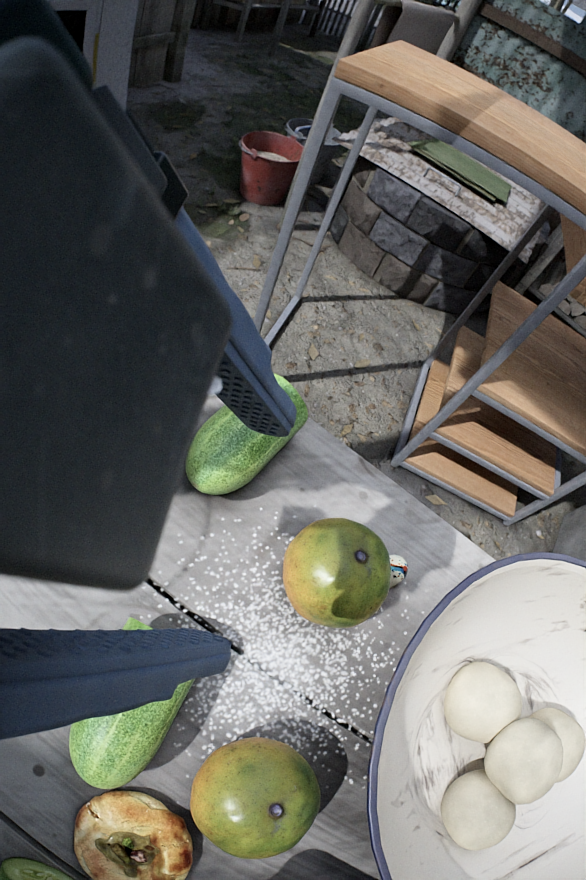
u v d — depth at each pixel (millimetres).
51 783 228
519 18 1427
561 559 306
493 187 1708
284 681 314
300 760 248
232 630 315
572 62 1447
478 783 266
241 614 321
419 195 1520
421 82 650
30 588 283
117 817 219
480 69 1726
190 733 273
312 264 1514
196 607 314
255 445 330
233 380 123
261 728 288
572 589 322
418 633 250
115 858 203
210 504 353
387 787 249
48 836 209
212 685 293
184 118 2160
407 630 352
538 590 323
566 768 277
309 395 1494
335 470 401
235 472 322
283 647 319
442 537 402
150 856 211
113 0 1023
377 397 1578
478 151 648
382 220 1660
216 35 3158
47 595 285
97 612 291
